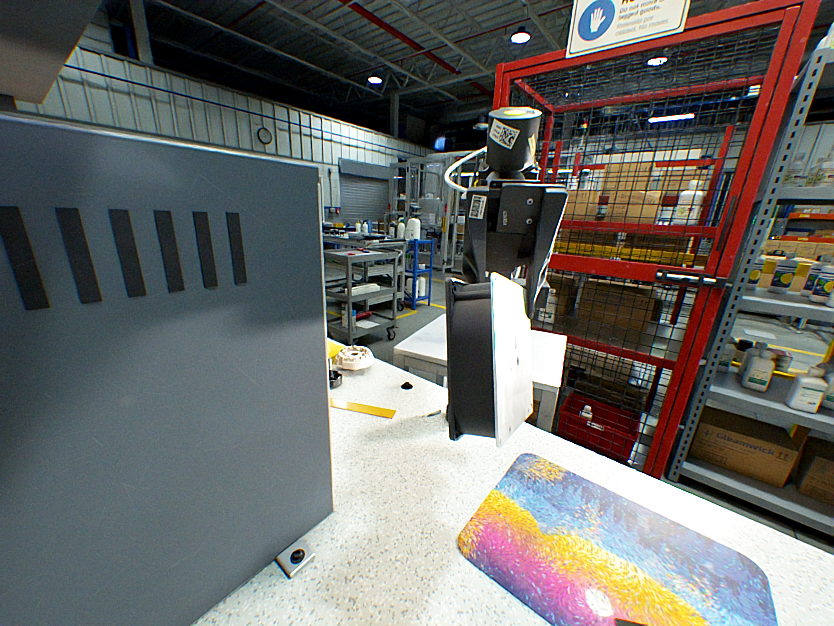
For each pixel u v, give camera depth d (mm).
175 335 217
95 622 218
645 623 291
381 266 4072
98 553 211
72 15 260
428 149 12240
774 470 1508
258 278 251
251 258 244
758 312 4844
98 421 196
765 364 1459
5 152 149
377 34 8941
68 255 171
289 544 338
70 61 5237
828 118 9587
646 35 1151
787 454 1470
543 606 300
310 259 283
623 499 420
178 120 6438
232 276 236
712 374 1462
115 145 176
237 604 291
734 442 1573
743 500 1558
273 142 7908
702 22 1063
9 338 162
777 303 1292
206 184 212
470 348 232
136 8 5916
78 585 206
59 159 162
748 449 1547
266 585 307
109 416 199
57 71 378
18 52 332
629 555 349
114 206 181
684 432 1575
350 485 422
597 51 1247
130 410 207
